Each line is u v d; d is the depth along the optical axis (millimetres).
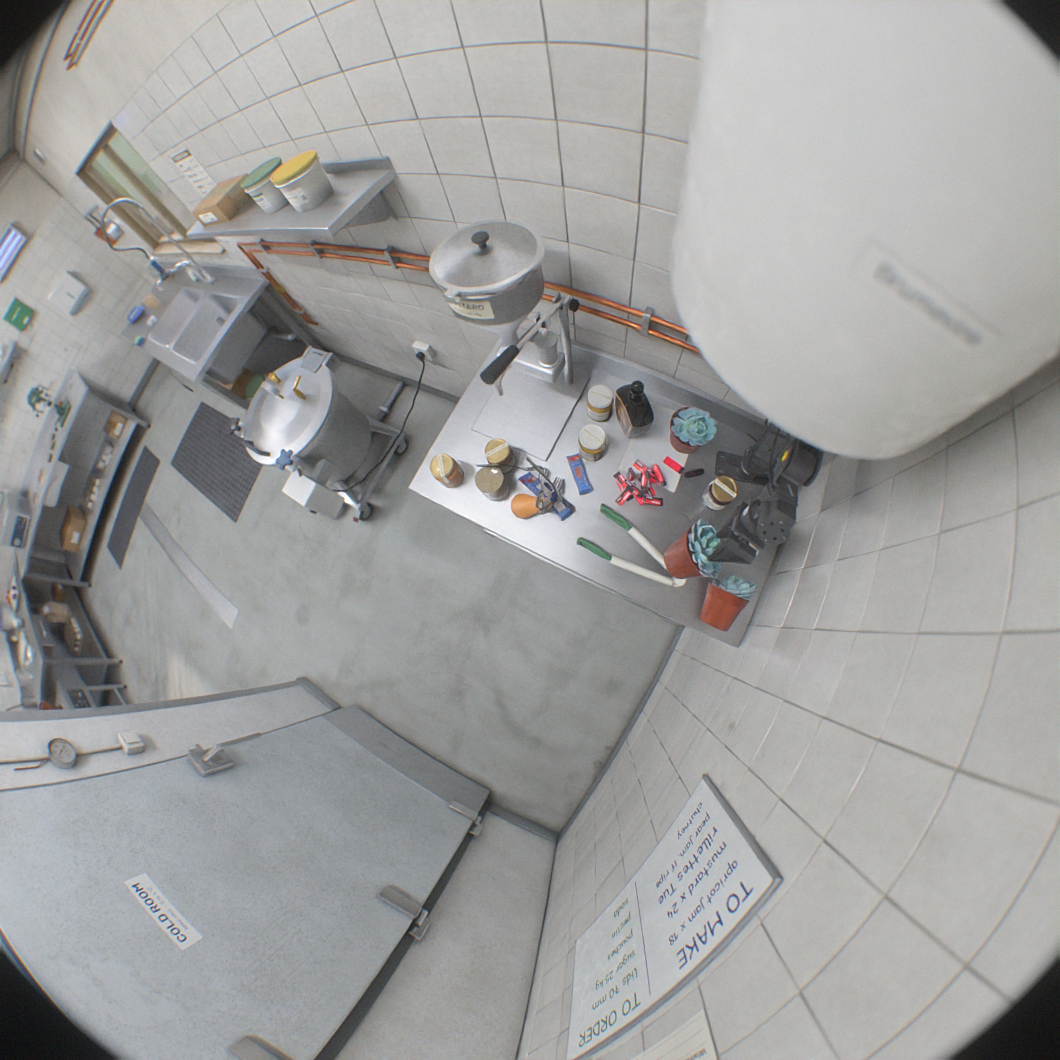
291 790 983
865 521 621
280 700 1573
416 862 958
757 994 185
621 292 847
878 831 245
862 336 202
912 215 109
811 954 183
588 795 1570
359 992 381
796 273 209
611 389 1172
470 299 659
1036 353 111
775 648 784
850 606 566
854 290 179
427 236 922
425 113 518
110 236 1407
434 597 1960
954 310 131
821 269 189
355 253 1121
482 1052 324
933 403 208
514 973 644
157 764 671
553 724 1745
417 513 2077
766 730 634
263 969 317
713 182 224
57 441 1776
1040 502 203
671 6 209
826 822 335
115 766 575
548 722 1750
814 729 492
